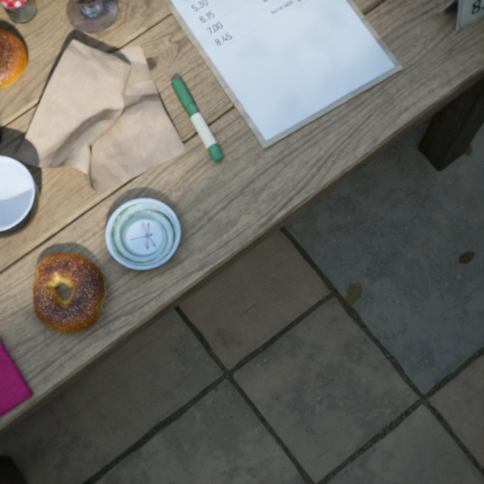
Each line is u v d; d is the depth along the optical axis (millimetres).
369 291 1944
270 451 1844
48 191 1163
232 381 1892
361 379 1887
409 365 1896
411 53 1219
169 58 1219
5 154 1179
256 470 1833
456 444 1848
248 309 1933
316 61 1211
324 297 1945
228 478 1829
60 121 1176
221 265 1139
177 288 1124
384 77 1205
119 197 1160
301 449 1845
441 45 1222
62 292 1123
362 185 2016
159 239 1134
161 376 1891
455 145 1875
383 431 1860
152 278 1128
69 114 1178
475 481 1825
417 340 1911
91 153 1176
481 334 1915
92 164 1172
